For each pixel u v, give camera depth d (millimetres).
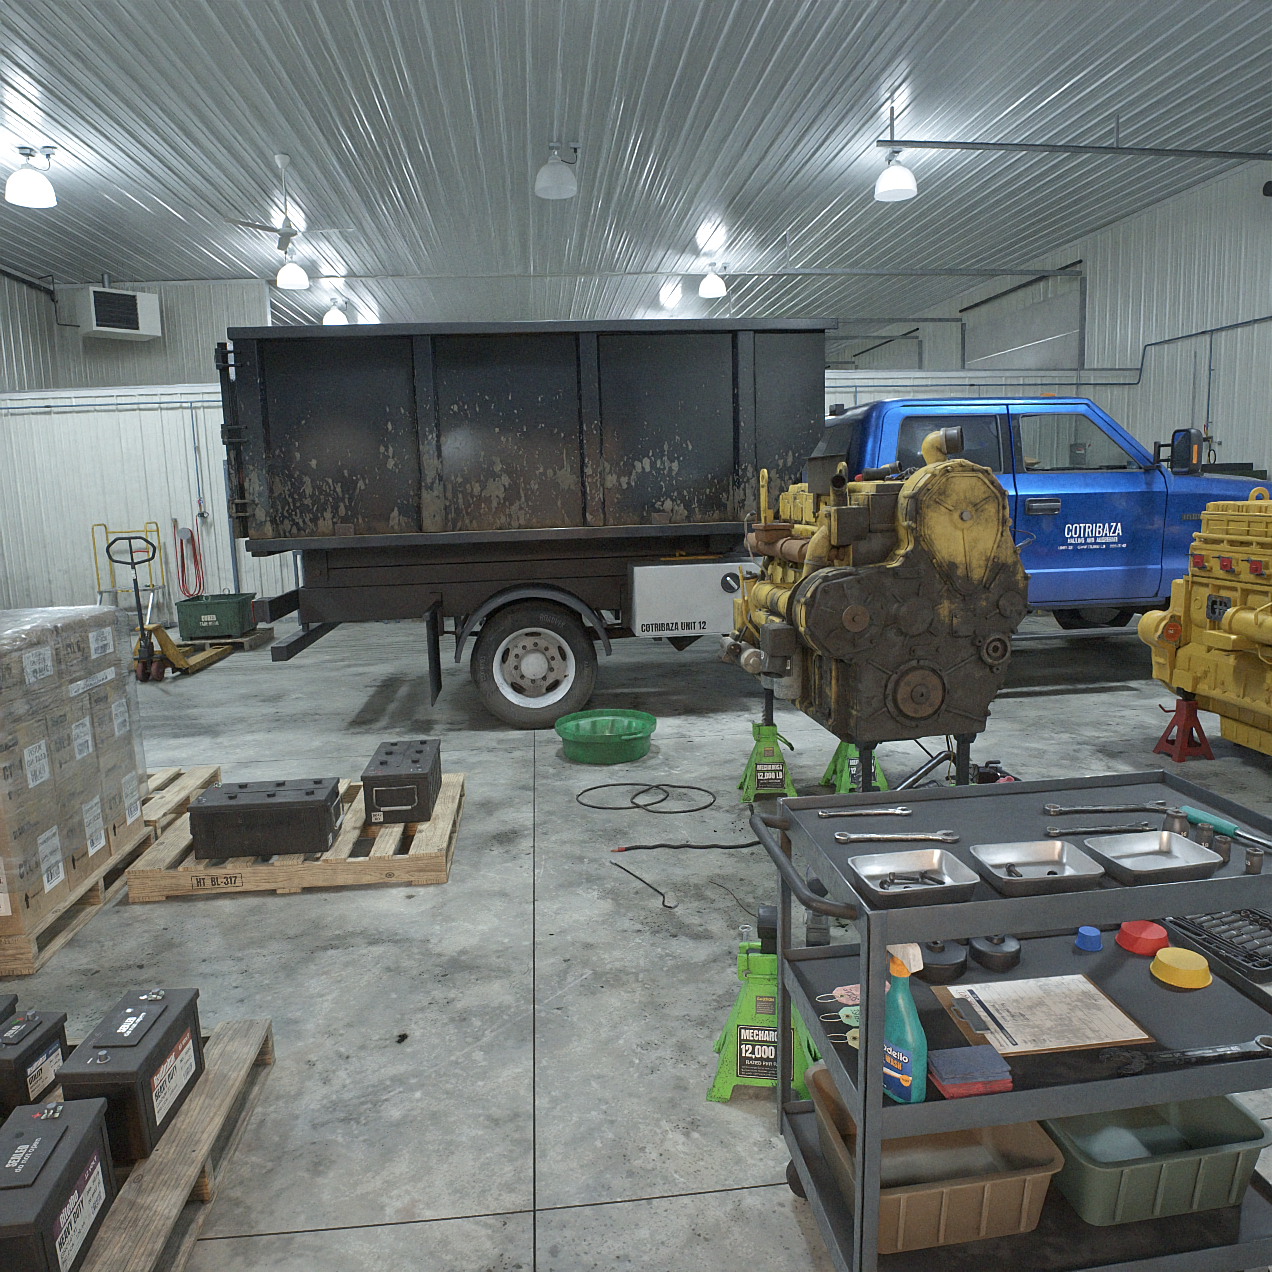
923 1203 1530
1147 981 1736
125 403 10662
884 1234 1539
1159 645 4847
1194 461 5713
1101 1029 1583
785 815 1784
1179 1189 1582
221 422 10885
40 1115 1701
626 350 5499
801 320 5501
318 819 3524
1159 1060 1478
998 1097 1401
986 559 3211
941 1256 1543
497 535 5502
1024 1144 1662
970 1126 1403
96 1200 1685
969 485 3162
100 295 12608
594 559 6377
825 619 3149
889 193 9442
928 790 1855
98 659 3546
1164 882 1418
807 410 5669
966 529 3179
